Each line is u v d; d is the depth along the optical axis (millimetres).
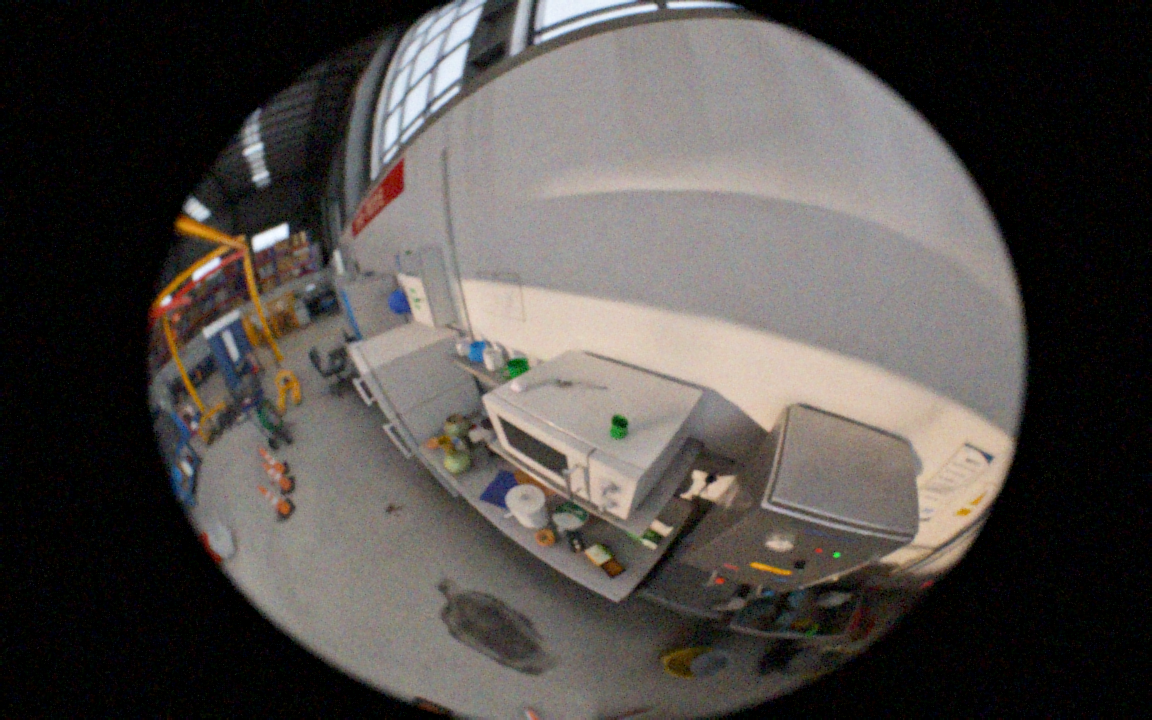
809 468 354
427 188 1037
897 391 346
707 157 396
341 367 2952
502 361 1183
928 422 277
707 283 573
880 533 174
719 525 514
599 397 669
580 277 790
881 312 328
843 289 374
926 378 273
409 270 1259
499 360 1161
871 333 363
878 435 370
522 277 944
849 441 384
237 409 2049
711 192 445
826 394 492
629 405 636
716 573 527
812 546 282
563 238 747
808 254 392
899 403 347
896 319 305
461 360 1271
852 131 140
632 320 759
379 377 1096
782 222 392
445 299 1358
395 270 1875
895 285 279
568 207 676
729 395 680
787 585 374
